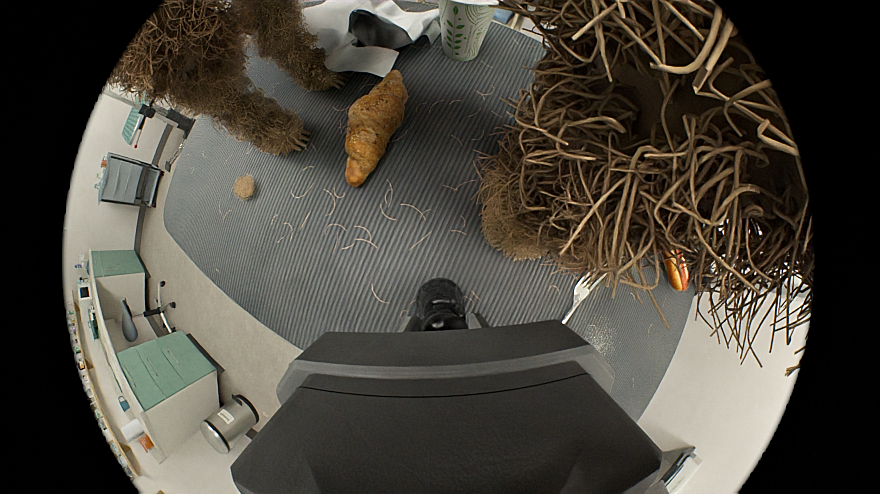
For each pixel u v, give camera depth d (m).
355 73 0.232
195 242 0.231
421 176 0.242
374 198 0.241
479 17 0.150
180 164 0.220
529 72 0.240
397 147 0.239
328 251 0.241
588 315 0.256
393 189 0.241
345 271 0.243
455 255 0.246
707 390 0.290
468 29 0.171
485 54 0.236
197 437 0.599
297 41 0.143
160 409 0.348
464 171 0.243
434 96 0.238
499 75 0.239
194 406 0.675
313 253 0.241
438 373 0.051
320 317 0.244
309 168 0.236
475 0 0.155
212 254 0.234
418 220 0.244
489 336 0.067
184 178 0.223
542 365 0.050
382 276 0.245
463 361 0.054
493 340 0.064
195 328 1.042
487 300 0.250
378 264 0.244
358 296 0.245
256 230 0.236
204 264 0.233
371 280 0.244
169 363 0.623
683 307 0.266
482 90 0.239
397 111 0.206
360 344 0.065
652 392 0.272
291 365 0.053
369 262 0.243
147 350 0.498
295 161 0.235
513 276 0.250
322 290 0.243
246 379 1.074
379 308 0.246
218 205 0.231
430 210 0.244
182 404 0.559
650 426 0.462
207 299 1.041
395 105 0.201
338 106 0.234
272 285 0.240
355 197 0.240
